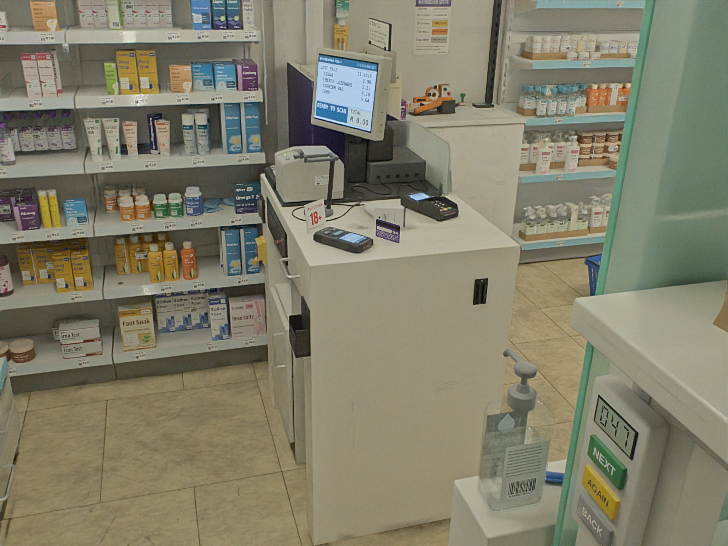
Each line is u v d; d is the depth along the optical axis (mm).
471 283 1975
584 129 4414
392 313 1942
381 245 1949
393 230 1962
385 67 2162
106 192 2813
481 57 4072
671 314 601
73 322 2914
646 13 559
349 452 2097
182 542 2212
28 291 2791
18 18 2581
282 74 2933
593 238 4269
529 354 3296
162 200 2759
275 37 2866
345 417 2041
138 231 2750
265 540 2226
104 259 3027
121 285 2857
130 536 2231
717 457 504
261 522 2296
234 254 2923
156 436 2690
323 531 2195
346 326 1918
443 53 3998
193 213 2805
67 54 2673
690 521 610
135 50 2733
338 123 2328
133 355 2962
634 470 614
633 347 553
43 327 3075
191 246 2874
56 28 2413
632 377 557
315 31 2925
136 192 2842
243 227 2908
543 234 4208
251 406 2879
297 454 2538
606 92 4139
